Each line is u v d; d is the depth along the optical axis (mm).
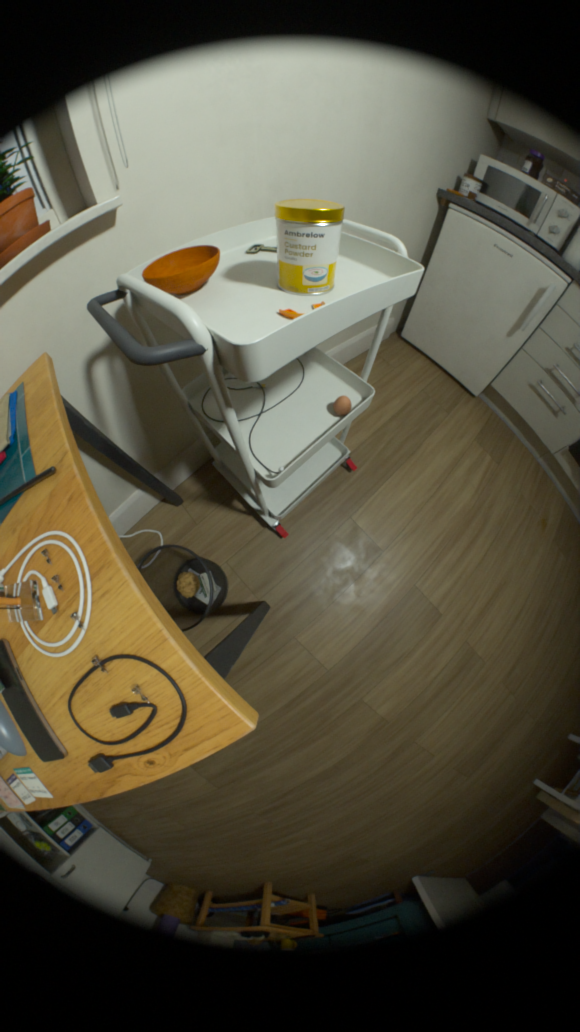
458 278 723
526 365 765
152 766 121
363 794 577
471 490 988
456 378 1138
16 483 195
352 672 776
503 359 838
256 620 536
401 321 1238
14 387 249
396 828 464
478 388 1063
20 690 118
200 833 447
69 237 163
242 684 758
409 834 430
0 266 102
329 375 641
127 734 130
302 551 910
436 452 1039
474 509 962
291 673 776
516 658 749
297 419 596
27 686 127
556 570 866
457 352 1021
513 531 931
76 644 150
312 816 533
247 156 197
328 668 782
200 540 915
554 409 762
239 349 195
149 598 180
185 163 163
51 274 192
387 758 644
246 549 909
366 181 347
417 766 615
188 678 153
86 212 135
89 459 566
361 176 326
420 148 230
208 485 979
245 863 356
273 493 878
